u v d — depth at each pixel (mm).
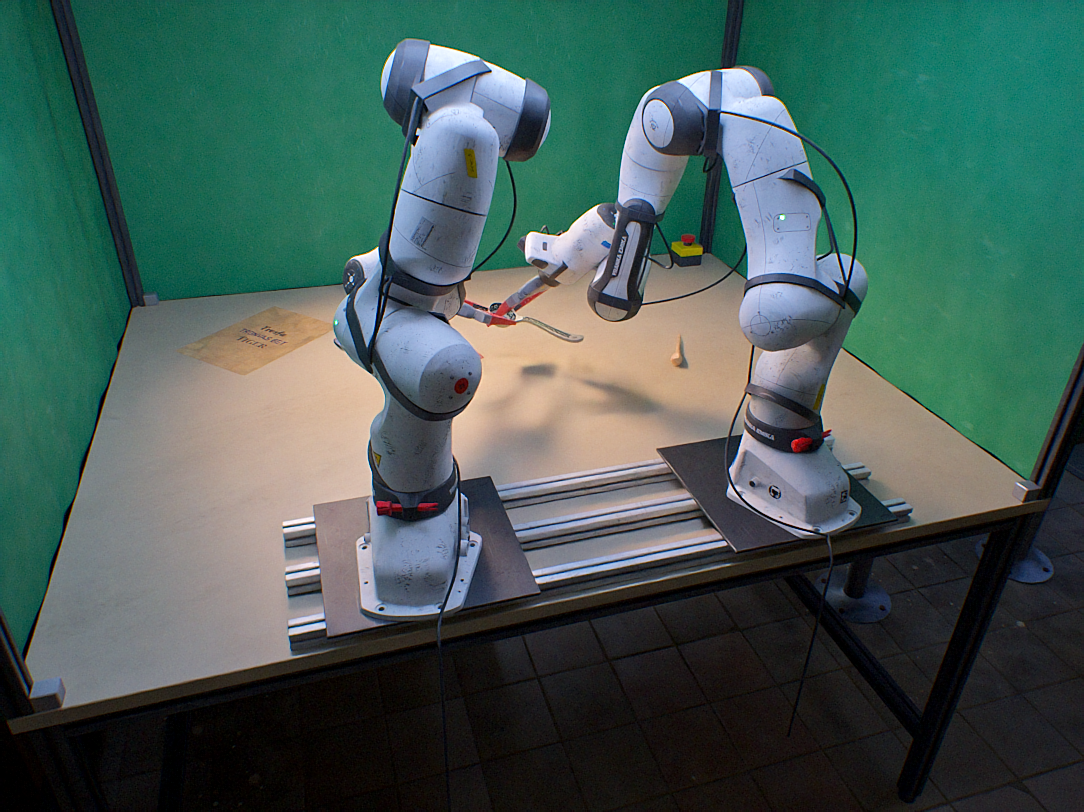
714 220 2414
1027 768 1947
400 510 1099
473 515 1288
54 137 1567
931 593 2452
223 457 1476
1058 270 1358
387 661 1147
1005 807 1860
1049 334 1390
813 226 1152
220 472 1436
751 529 1274
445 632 1140
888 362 1777
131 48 1794
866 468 1437
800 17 1912
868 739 2004
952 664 1658
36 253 1360
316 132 1992
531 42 2044
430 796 1848
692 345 1917
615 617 2335
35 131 1455
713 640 2269
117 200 1902
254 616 1142
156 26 1790
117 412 1602
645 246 1410
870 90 1726
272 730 1988
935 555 2602
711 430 1592
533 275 2281
